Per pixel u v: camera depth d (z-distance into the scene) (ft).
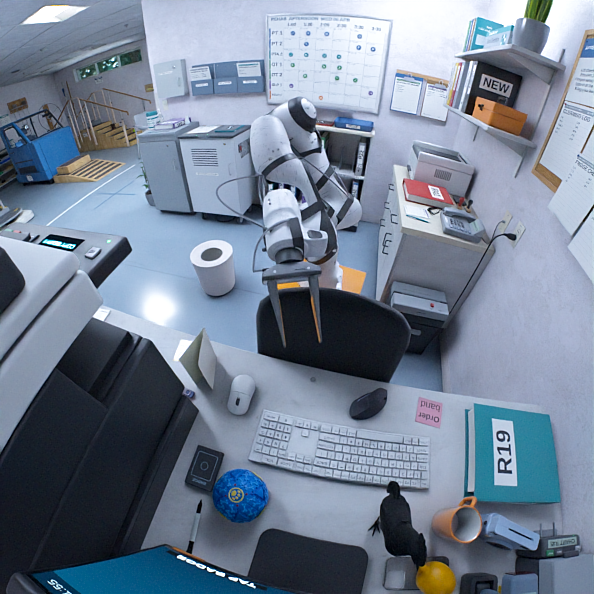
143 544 1.284
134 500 1.279
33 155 11.095
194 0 4.597
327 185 2.572
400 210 4.418
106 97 16.672
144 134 6.741
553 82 2.051
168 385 1.614
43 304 0.688
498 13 3.012
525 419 1.817
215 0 4.588
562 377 1.902
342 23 4.657
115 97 16.639
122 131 17.543
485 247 3.821
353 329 2.160
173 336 2.584
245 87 6.340
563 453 1.572
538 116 2.470
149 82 15.510
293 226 1.753
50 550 0.610
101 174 12.604
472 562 1.199
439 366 5.140
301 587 1.162
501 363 3.086
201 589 0.673
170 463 1.664
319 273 1.754
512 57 2.100
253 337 5.568
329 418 2.090
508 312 3.175
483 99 2.915
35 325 0.669
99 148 17.461
